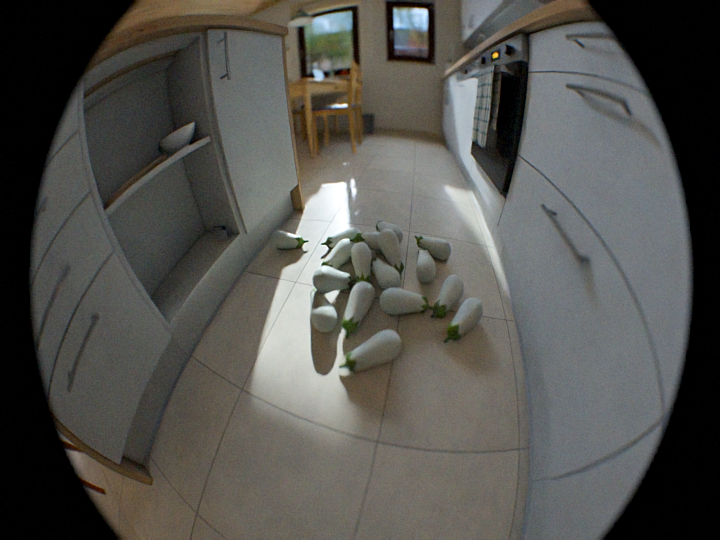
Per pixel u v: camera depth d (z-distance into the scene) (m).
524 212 0.505
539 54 0.228
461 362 0.536
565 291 0.300
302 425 0.442
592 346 0.191
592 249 0.215
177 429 0.369
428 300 0.693
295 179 1.002
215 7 0.888
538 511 0.170
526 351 0.497
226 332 0.619
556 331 0.314
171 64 0.270
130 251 0.388
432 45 1.863
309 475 0.359
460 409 0.447
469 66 0.915
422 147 2.194
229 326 0.636
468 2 0.919
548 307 0.360
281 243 0.862
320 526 0.274
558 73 0.191
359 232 0.850
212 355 0.556
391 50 2.073
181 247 0.629
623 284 0.128
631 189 0.089
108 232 0.203
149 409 0.332
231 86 0.442
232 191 0.618
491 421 0.409
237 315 0.668
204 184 0.596
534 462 0.284
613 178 0.131
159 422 0.359
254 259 0.874
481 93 0.589
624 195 0.110
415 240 0.920
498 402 0.439
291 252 0.892
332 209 1.135
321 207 1.159
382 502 0.316
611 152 0.119
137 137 0.300
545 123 0.323
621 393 0.089
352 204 1.166
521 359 0.510
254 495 0.305
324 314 0.579
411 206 1.138
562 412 0.224
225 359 0.551
